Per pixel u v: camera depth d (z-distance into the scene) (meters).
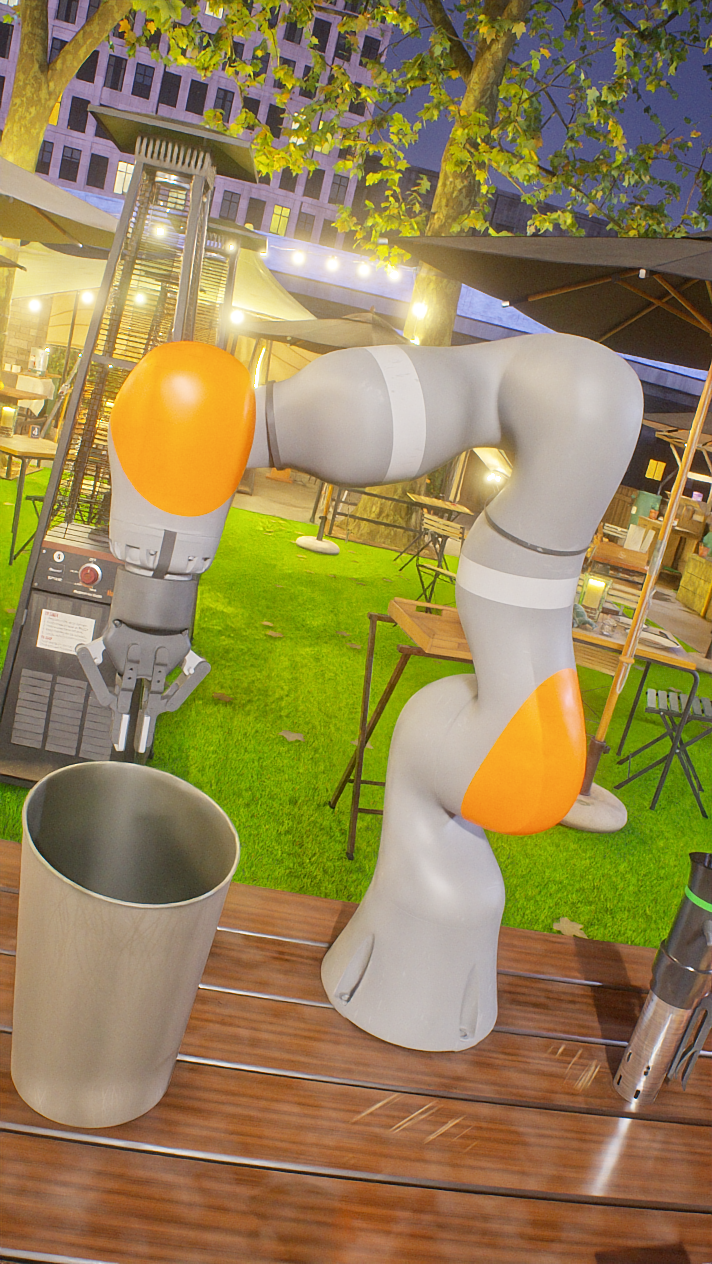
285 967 1.164
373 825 3.350
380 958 1.081
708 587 11.025
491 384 0.917
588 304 4.020
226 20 8.837
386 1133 0.923
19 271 10.468
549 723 0.971
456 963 1.067
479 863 1.096
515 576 0.944
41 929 0.765
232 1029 1.025
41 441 6.203
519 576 0.944
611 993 1.273
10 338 12.210
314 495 13.550
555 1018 1.186
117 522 0.788
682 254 2.919
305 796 3.472
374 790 3.668
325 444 0.836
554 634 0.974
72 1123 0.831
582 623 4.174
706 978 0.994
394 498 9.883
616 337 4.534
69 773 0.919
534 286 3.755
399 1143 0.913
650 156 9.269
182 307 2.668
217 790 3.346
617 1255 0.831
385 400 0.807
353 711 4.565
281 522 10.131
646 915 3.153
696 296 3.856
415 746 1.054
